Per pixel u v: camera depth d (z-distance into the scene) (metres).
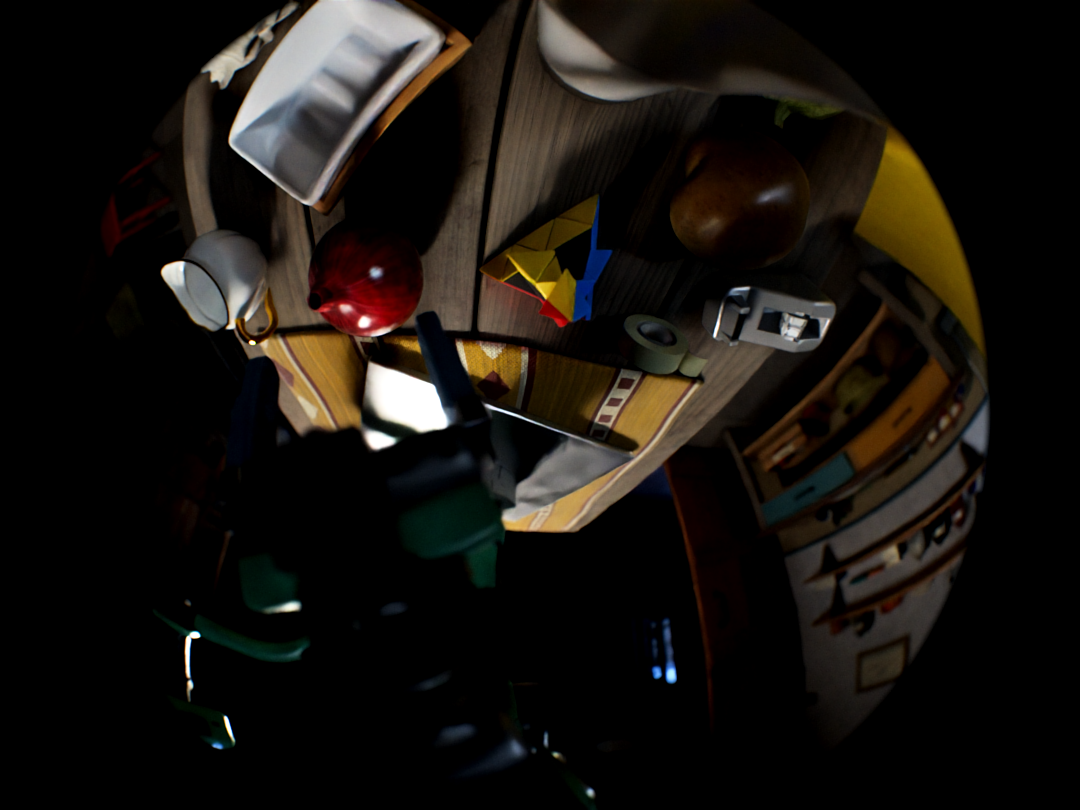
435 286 0.192
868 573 0.587
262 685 1.370
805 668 0.708
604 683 2.897
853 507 0.887
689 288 0.189
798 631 0.940
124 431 0.623
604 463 0.375
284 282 0.172
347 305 0.127
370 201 0.138
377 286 0.127
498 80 0.088
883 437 0.552
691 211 0.107
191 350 0.958
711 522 1.404
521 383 0.270
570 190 0.141
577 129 0.111
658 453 0.395
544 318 0.217
